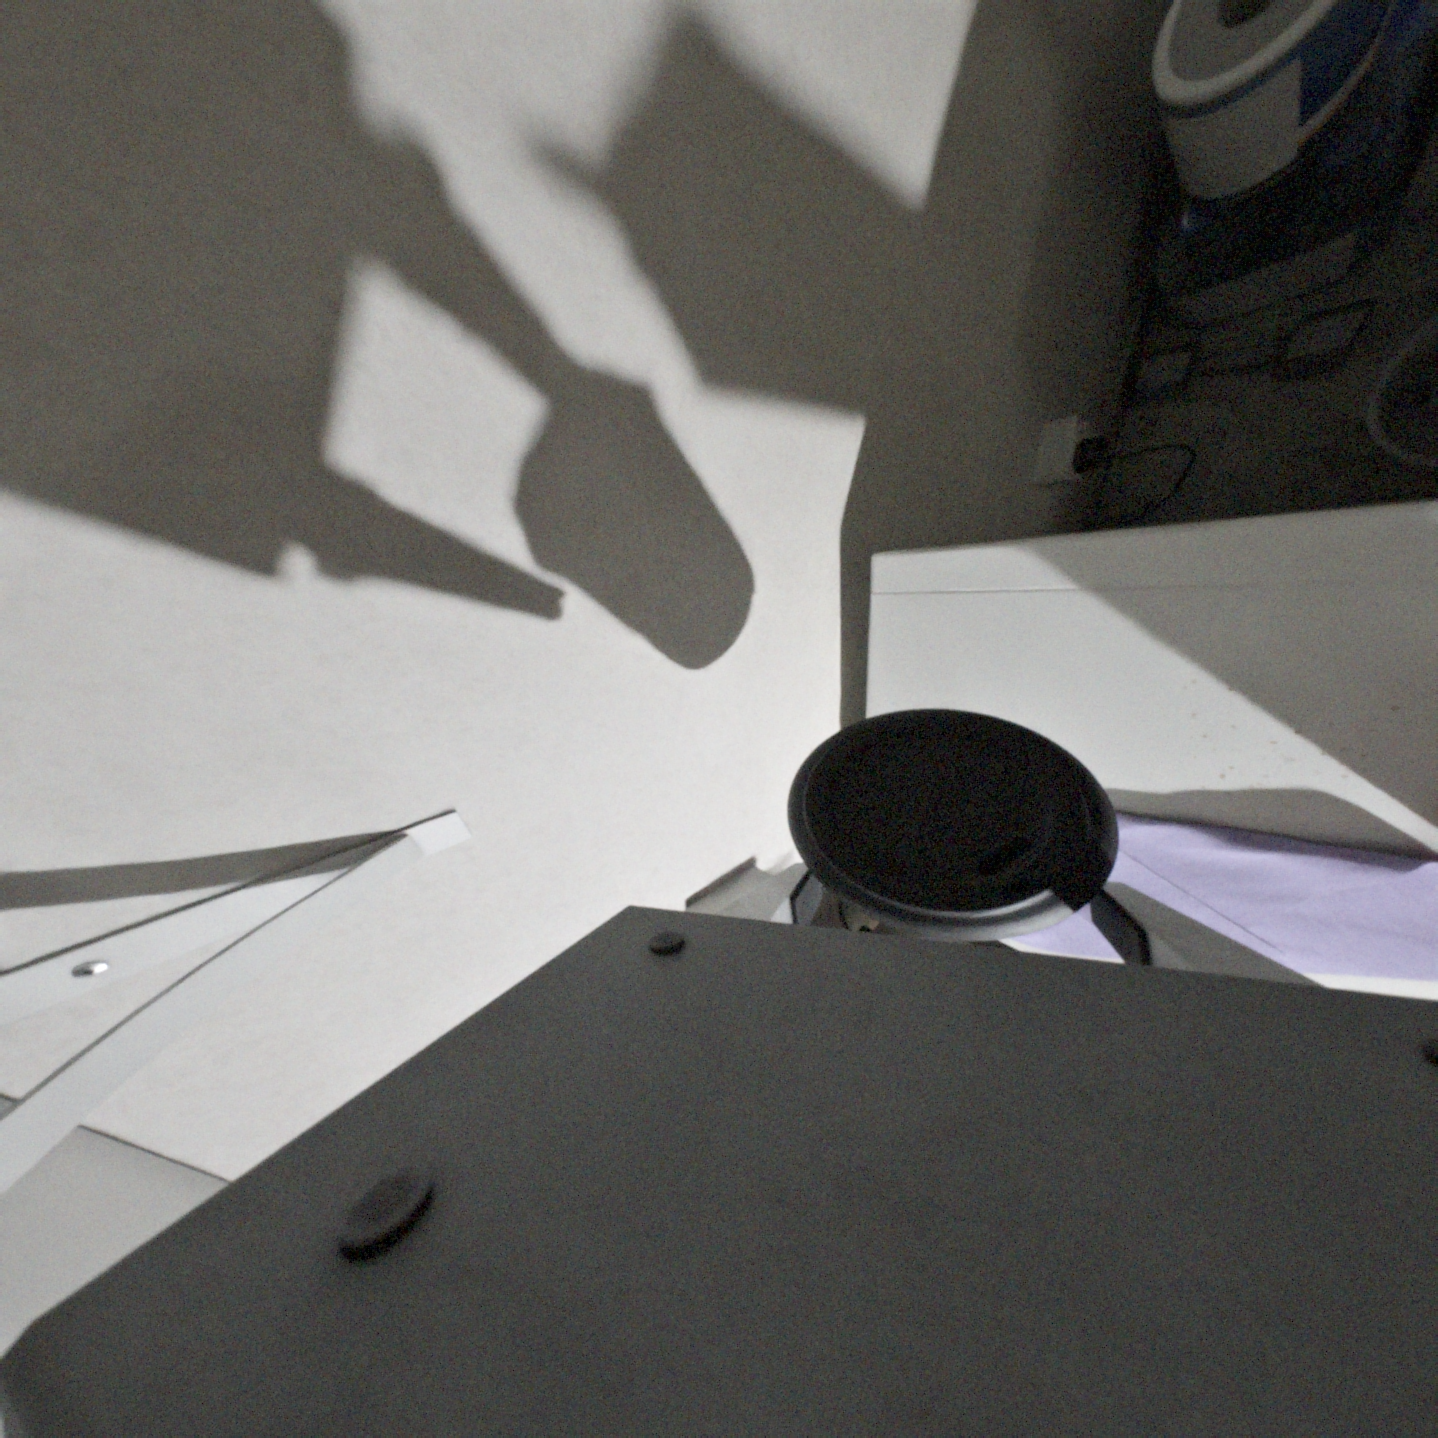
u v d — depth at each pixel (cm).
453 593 19.7
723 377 24.9
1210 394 67.4
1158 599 23.5
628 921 8.6
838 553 36.7
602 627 24.9
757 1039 5.2
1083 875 11.6
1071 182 42.0
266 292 13.8
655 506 24.7
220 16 11.9
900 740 14.5
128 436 13.1
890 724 14.7
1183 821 27.5
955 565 29.8
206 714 15.9
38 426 12.1
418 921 23.3
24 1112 10.8
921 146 28.9
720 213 22.0
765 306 25.2
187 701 15.5
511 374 18.6
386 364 16.1
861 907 13.5
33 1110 10.9
